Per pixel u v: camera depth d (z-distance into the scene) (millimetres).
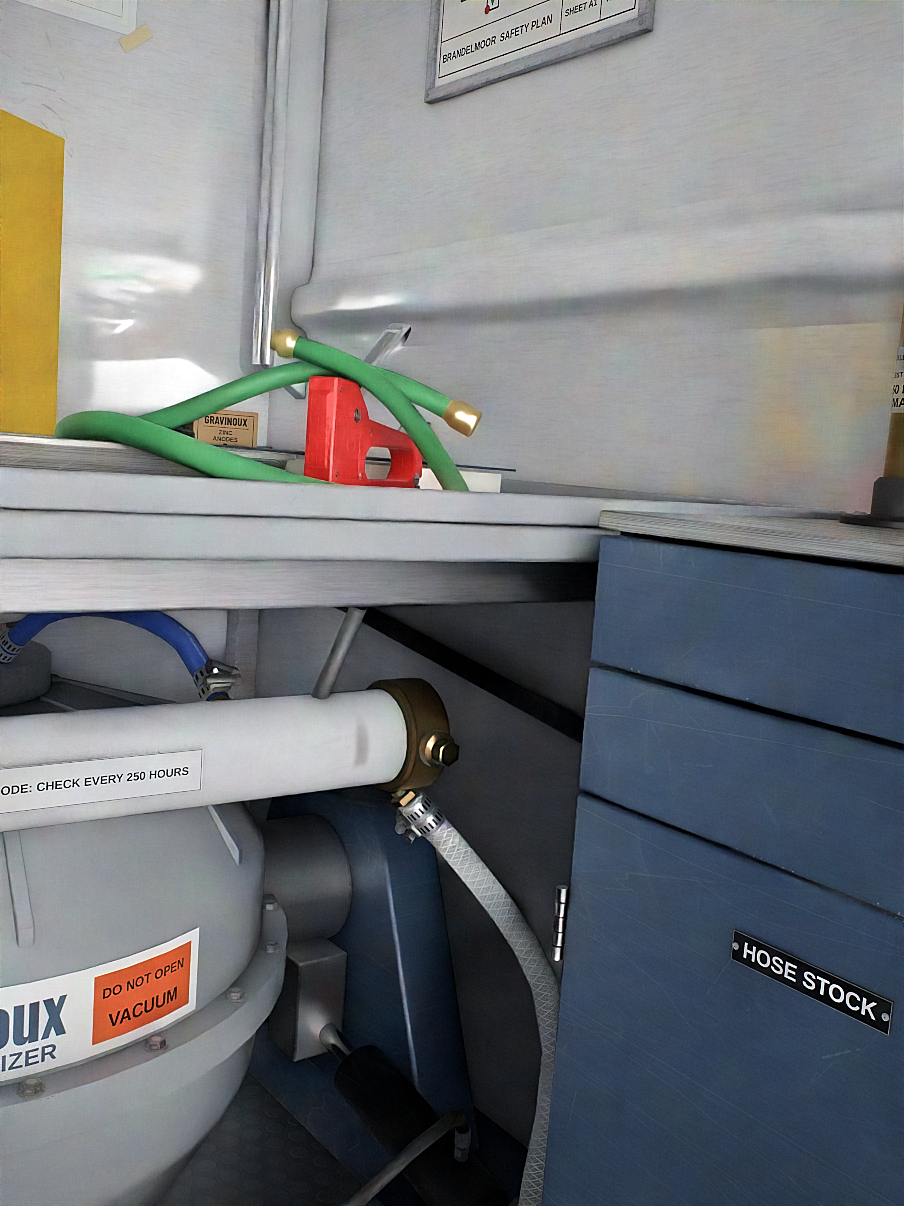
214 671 861
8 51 1505
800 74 1016
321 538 685
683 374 1129
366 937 1273
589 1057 761
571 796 1266
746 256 1016
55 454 706
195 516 638
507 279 1274
